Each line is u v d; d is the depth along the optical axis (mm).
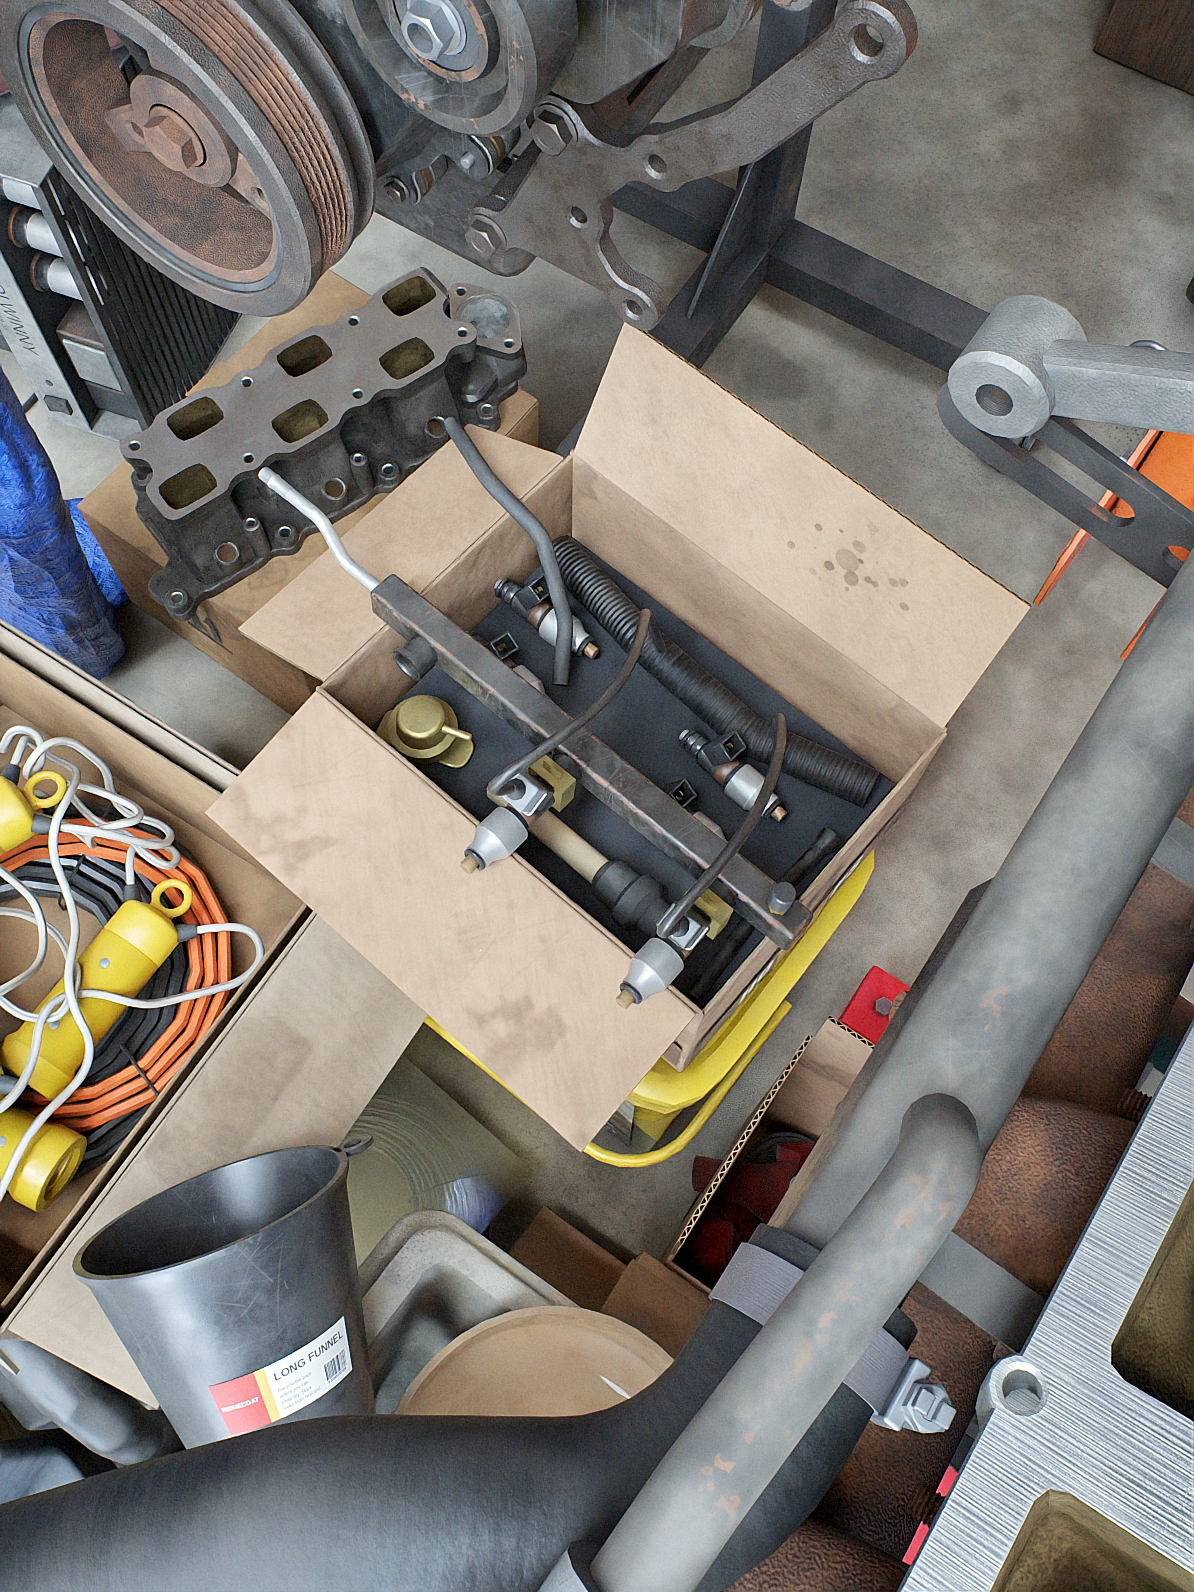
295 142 570
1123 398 372
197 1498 247
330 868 752
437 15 454
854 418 1492
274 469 1236
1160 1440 224
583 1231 1167
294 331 1308
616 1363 812
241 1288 641
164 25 534
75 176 657
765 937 734
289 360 1199
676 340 1334
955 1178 238
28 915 872
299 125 571
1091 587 1417
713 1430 217
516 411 1281
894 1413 259
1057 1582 250
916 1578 222
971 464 1472
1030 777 1335
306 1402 663
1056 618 1403
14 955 905
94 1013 833
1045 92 1681
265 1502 244
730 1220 1067
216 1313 639
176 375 1437
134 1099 855
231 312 1507
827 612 789
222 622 1234
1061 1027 379
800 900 742
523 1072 715
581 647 856
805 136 1298
